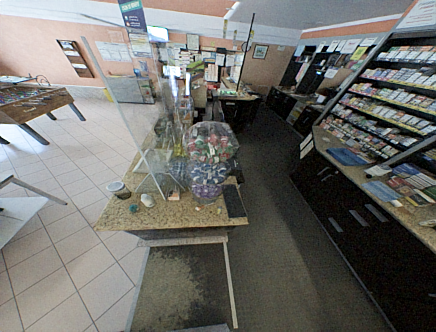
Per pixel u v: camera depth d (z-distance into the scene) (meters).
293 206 1.805
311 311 1.067
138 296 1.058
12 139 2.647
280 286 1.169
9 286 1.132
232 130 3.180
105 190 1.919
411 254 0.895
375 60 1.460
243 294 1.112
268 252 1.363
